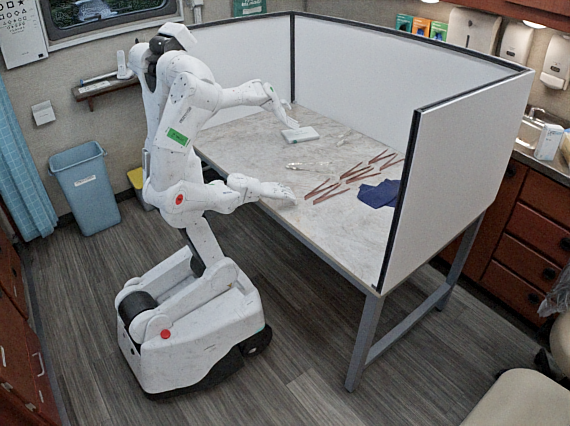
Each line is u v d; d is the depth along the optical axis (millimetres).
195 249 1356
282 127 1935
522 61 1556
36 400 1188
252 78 1966
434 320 1783
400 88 1555
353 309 1867
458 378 1508
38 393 1251
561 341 1070
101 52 2056
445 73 1342
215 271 1420
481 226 1678
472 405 1392
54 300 1907
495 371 1512
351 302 1905
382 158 1641
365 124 1822
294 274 2076
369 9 2297
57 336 1713
